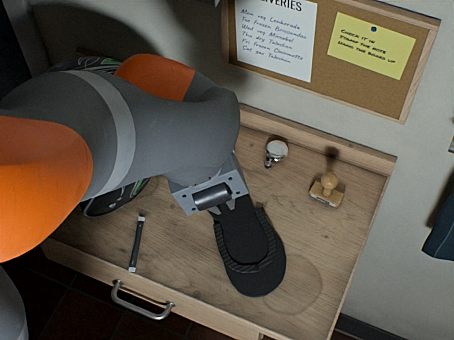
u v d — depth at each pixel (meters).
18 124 0.541
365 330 2.068
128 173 0.734
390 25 1.046
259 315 1.211
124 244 1.284
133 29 1.348
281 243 1.276
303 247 1.277
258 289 1.230
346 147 1.339
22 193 0.506
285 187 1.343
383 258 1.677
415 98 1.174
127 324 2.168
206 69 1.354
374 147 1.333
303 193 1.336
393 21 1.037
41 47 1.519
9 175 0.498
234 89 1.369
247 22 1.172
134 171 0.744
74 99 0.645
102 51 1.455
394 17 1.026
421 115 1.202
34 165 0.519
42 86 0.656
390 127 1.264
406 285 1.741
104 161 0.667
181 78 0.850
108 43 1.422
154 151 0.751
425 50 1.053
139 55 0.866
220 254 1.261
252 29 1.181
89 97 0.668
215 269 1.256
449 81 1.109
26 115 0.567
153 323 2.170
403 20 1.023
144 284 1.280
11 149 0.510
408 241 1.564
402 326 1.954
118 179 0.722
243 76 1.323
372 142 1.322
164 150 0.762
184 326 2.163
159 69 0.847
